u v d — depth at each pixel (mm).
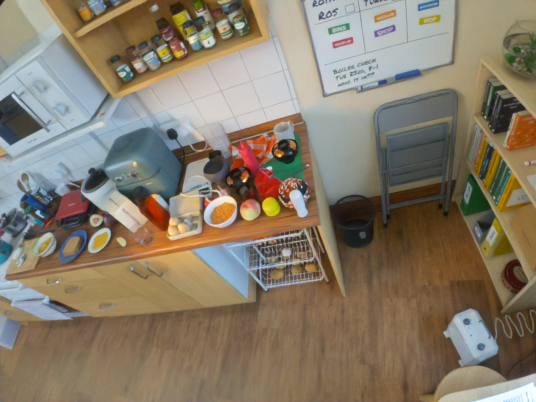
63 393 1943
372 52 1160
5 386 2133
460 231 1750
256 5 778
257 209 1121
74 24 831
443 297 1563
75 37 832
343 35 1108
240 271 1779
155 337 2006
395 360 1461
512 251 1485
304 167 1237
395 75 1227
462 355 1301
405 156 1541
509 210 1300
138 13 1020
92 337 2177
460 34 1088
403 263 1759
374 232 1949
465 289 1545
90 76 991
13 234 1776
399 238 1864
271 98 1338
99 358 2040
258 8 785
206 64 1204
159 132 1482
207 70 1225
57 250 1492
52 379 2047
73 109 915
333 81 1268
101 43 950
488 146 1289
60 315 2026
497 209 1325
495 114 1178
